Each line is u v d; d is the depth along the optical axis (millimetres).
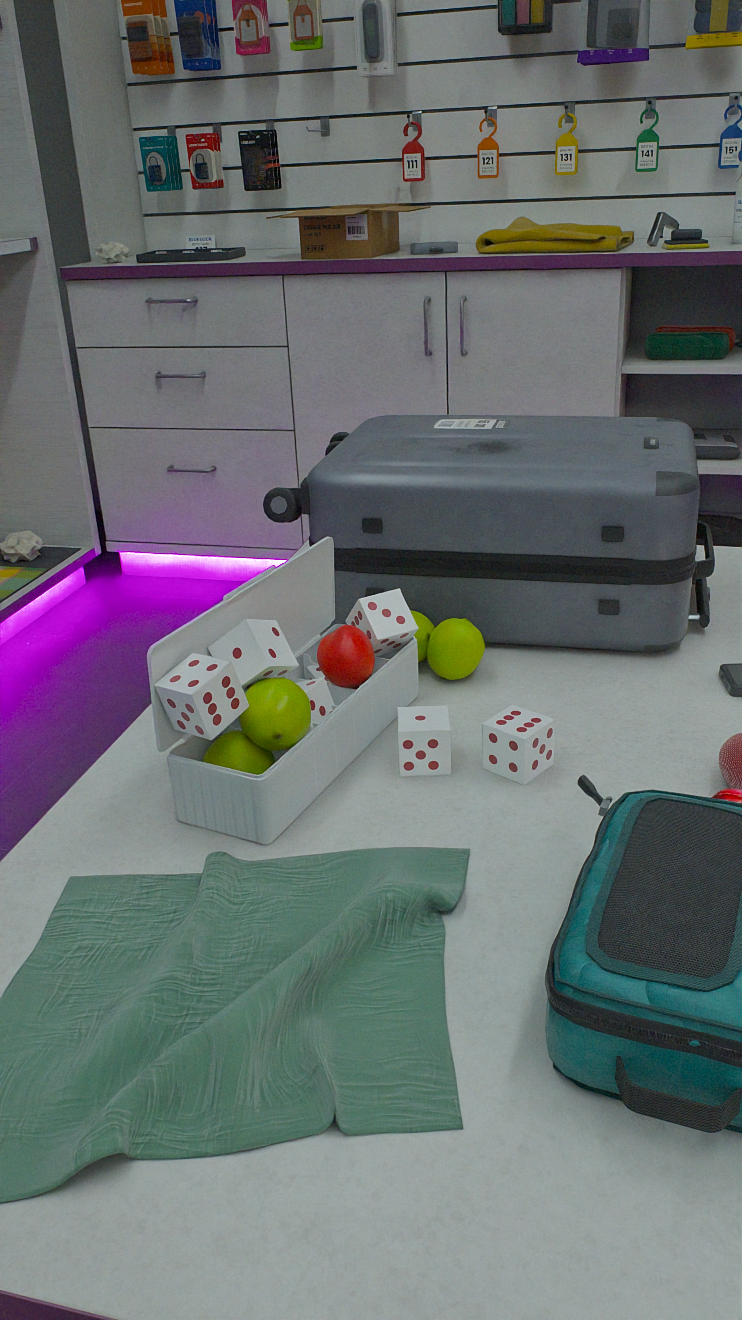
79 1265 583
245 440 2872
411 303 2604
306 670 1154
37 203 2684
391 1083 690
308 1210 609
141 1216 609
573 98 2709
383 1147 646
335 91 2845
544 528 1208
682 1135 644
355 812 983
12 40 2530
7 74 2564
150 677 919
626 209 2788
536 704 1161
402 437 1391
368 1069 701
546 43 2671
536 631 1265
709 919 683
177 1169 638
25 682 2570
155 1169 638
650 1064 635
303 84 2858
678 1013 622
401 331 2639
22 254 2753
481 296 2555
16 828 1990
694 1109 609
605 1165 627
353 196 2949
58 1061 718
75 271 2773
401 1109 670
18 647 2765
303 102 2877
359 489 1242
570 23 2639
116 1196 622
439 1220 599
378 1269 574
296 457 2862
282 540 2972
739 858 744
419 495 1227
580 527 1197
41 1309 567
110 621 2899
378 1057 710
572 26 2641
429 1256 579
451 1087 684
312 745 981
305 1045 714
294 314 2690
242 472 2915
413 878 876
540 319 2543
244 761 960
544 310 2531
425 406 2705
